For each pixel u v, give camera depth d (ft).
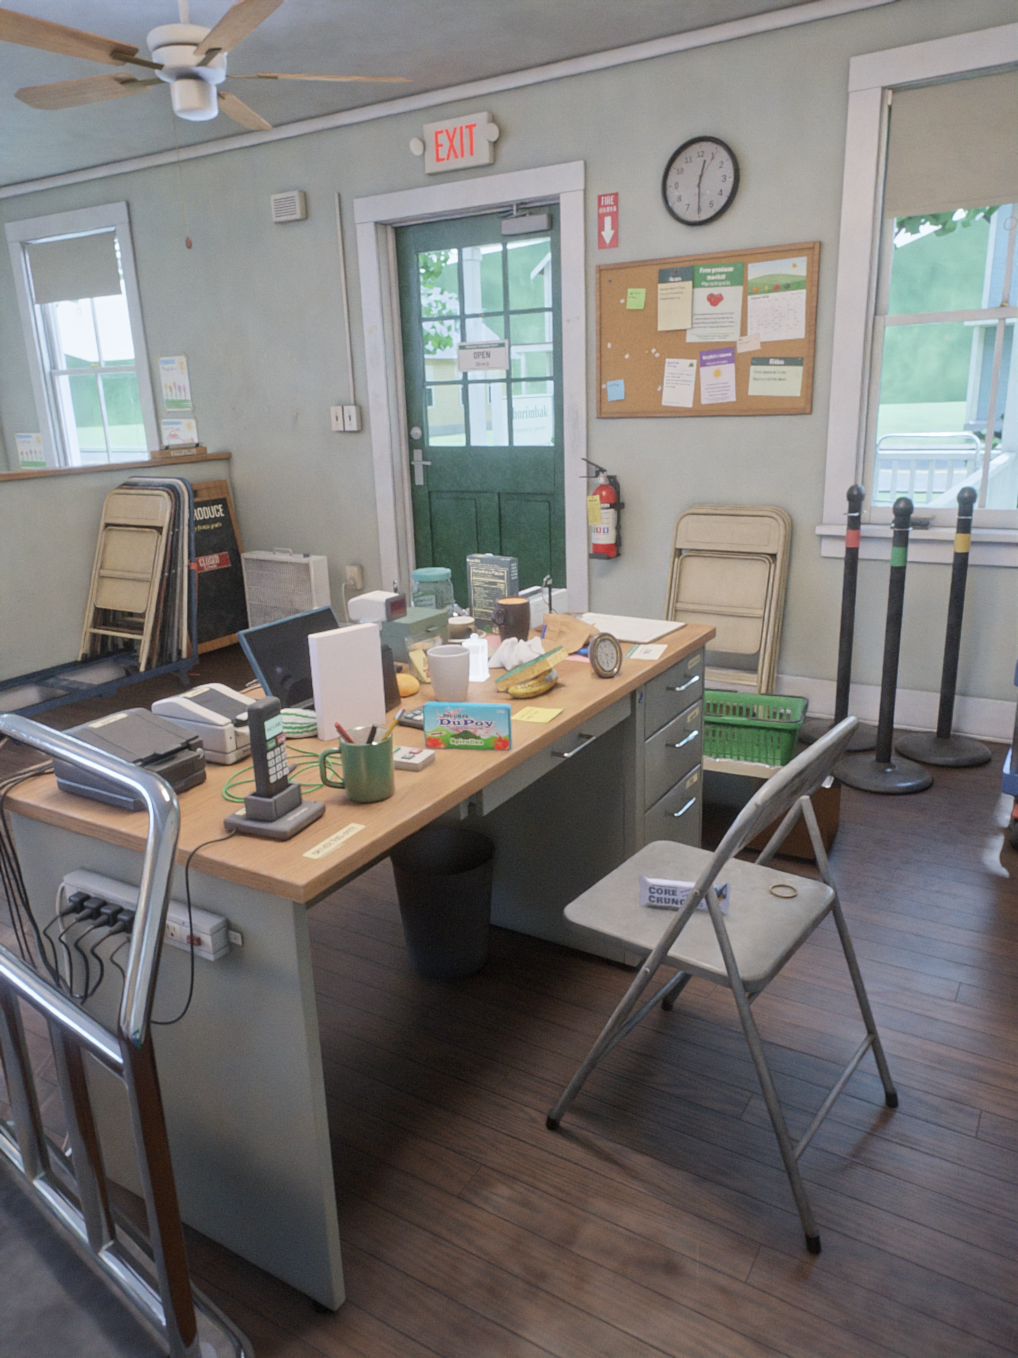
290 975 4.340
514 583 7.838
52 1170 4.604
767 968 5.166
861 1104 6.168
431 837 8.006
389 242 15.037
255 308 16.488
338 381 15.972
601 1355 4.650
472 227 14.366
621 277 13.015
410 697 6.444
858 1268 5.051
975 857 9.224
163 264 17.325
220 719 5.325
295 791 4.614
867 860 9.237
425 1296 4.980
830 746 5.240
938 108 10.728
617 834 7.340
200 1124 5.048
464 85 13.418
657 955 5.194
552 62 12.734
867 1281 4.979
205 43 8.699
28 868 5.293
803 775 5.202
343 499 16.563
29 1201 4.434
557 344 14.138
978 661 11.965
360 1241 5.313
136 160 16.891
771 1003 7.183
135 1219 5.517
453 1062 6.679
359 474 16.243
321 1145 4.582
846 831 9.837
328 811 4.731
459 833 7.997
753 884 6.023
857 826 9.937
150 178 16.961
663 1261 5.126
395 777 5.116
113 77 9.741
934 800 10.475
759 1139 5.914
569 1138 5.973
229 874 4.276
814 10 11.028
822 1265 5.074
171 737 5.023
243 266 16.389
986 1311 4.807
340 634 5.620
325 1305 4.867
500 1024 7.057
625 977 7.557
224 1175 5.052
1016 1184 5.536
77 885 4.879
